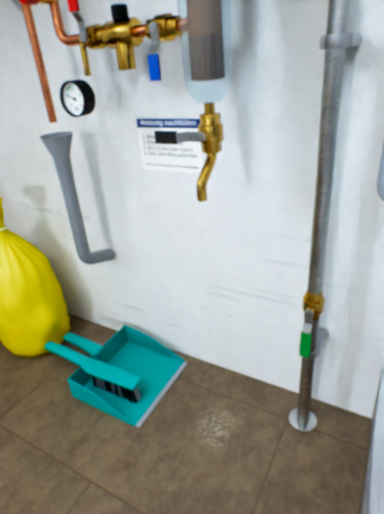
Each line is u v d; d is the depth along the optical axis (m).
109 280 1.038
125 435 0.805
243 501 0.669
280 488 0.684
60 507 0.684
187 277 0.885
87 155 0.873
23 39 0.816
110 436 0.806
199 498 0.679
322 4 0.523
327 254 0.684
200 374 0.945
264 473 0.710
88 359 0.919
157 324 1.018
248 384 0.905
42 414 0.871
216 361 0.964
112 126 0.800
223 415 0.832
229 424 0.810
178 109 0.705
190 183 0.765
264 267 0.765
